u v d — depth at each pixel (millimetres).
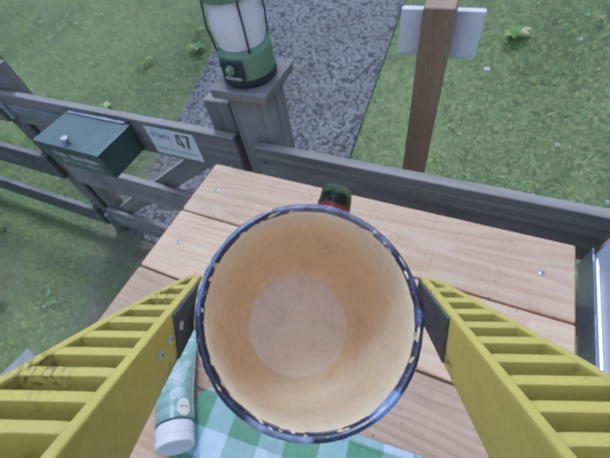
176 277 563
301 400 174
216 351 138
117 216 1603
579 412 76
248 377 174
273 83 686
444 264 512
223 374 130
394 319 159
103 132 933
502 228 676
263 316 206
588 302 466
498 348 102
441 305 125
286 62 725
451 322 116
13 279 1708
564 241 640
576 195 1305
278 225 158
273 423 123
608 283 461
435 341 128
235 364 169
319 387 188
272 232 163
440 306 125
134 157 984
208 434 420
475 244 524
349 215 151
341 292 211
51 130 974
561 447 67
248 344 199
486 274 494
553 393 85
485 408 93
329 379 192
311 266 212
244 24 598
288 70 722
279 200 629
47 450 66
